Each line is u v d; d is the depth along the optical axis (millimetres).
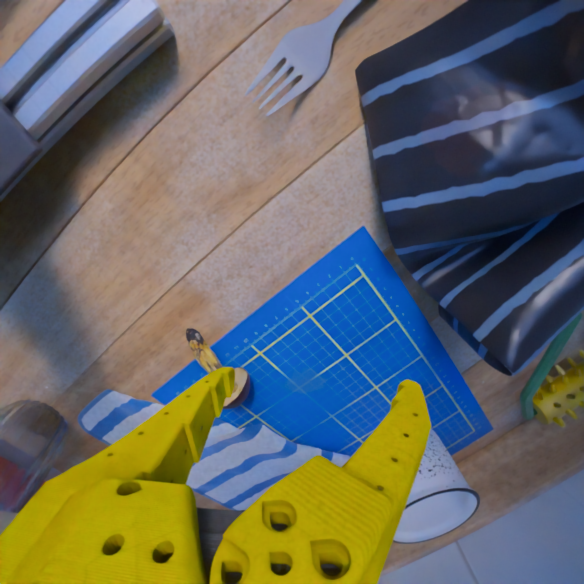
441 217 158
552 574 231
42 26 113
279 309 220
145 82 152
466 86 131
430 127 144
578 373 256
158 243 192
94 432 256
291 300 218
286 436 279
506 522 282
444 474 235
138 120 160
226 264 204
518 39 109
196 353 212
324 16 147
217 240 196
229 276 208
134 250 192
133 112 158
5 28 131
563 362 288
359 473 64
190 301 213
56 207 174
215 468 291
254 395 252
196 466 286
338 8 140
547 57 106
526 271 159
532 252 163
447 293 192
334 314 226
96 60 122
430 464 244
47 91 124
